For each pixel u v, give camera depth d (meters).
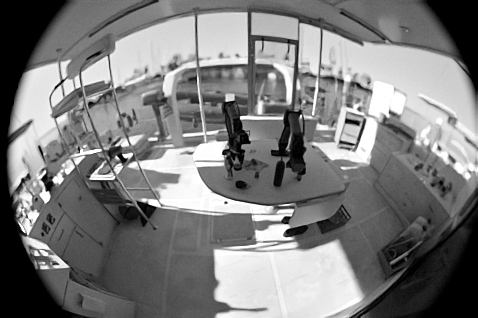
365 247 0.960
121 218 1.261
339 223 1.159
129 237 1.081
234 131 0.884
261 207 1.564
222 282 0.873
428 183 0.728
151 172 2.062
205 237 1.238
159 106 1.988
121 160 0.971
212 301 0.720
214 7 0.943
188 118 2.843
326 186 0.840
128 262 0.842
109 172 0.843
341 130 2.449
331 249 1.050
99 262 0.666
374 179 1.816
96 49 0.434
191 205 1.569
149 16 0.758
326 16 0.906
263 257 1.074
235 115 0.911
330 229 1.195
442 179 0.548
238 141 0.879
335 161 2.292
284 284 0.843
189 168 2.168
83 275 0.376
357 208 1.407
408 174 1.021
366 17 0.572
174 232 1.249
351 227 1.207
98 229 0.834
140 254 0.957
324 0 0.601
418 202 0.808
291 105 1.730
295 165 0.670
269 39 1.223
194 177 1.992
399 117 2.351
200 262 1.014
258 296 0.771
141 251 0.988
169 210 1.480
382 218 1.187
